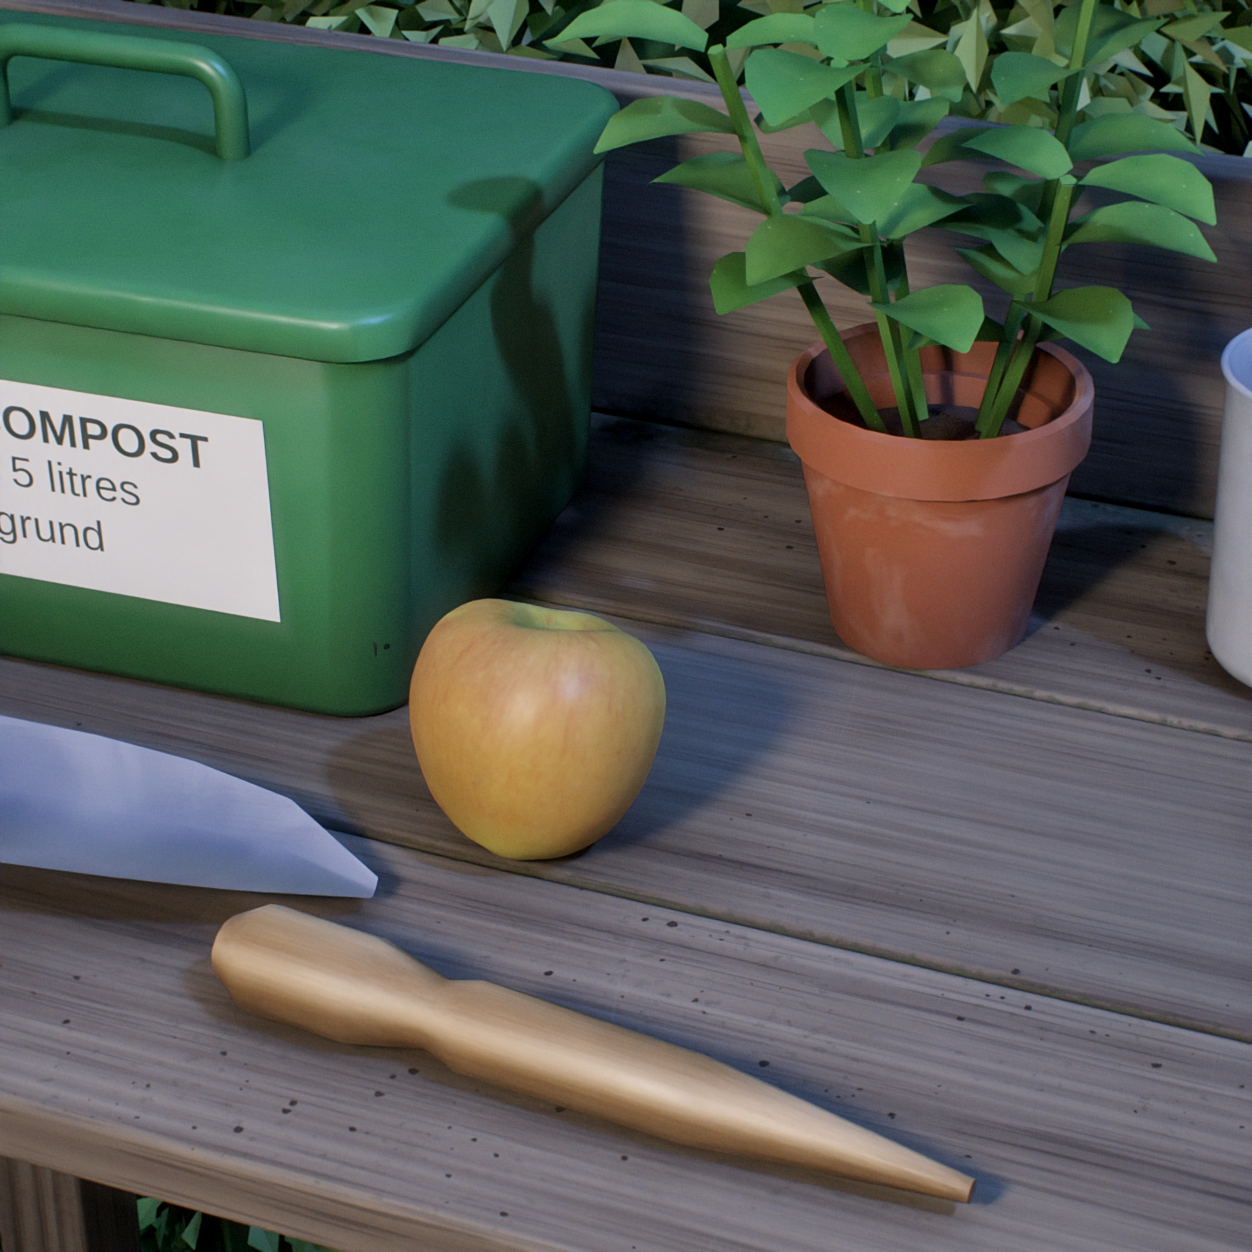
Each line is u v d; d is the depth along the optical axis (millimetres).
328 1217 758
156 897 858
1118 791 901
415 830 886
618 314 1090
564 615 872
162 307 874
